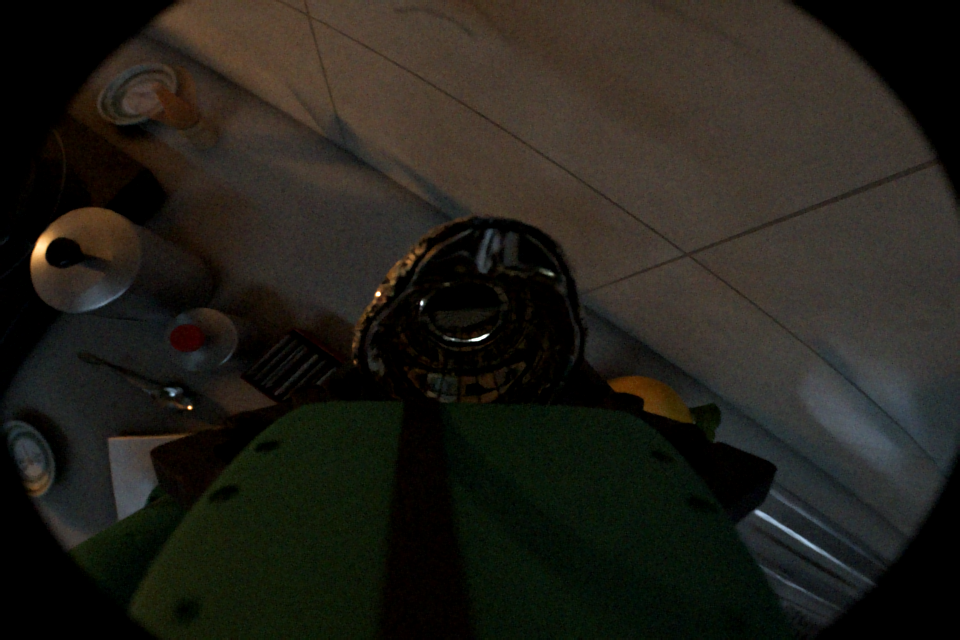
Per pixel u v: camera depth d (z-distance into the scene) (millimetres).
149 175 355
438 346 212
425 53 223
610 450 89
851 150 136
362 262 431
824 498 494
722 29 124
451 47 207
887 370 238
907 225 146
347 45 253
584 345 147
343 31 240
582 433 97
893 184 135
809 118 136
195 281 368
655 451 92
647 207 244
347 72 286
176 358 331
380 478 73
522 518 64
